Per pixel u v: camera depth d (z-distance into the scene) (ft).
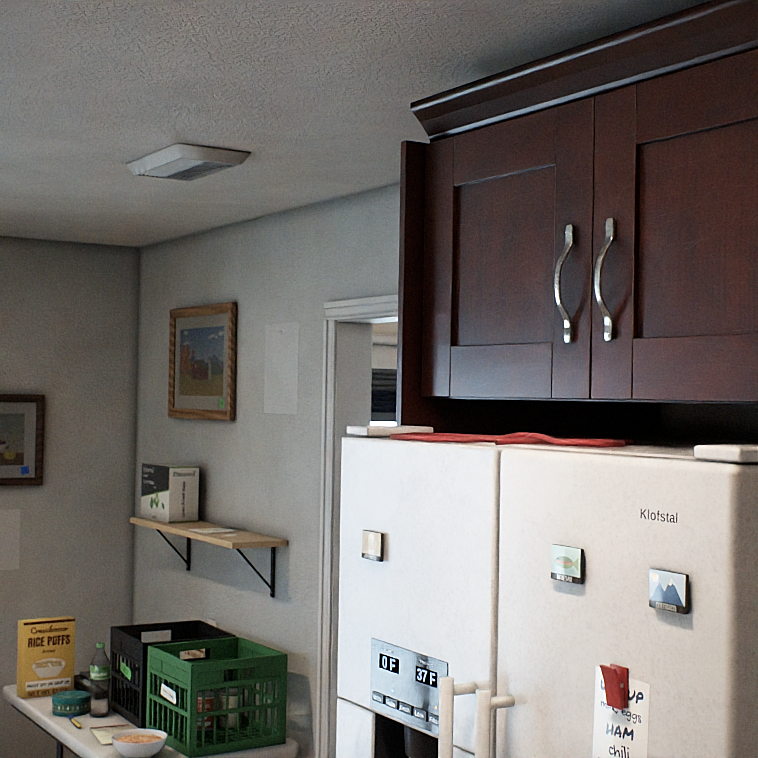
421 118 7.759
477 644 6.188
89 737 13.118
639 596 5.245
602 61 6.373
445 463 6.455
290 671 13.440
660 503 5.154
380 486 6.980
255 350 14.326
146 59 7.585
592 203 6.481
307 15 6.650
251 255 14.470
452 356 7.501
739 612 4.842
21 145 10.316
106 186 12.302
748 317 5.627
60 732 13.399
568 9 6.470
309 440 13.202
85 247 17.021
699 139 5.902
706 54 5.880
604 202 6.400
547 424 8.328
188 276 15.991
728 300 5.728
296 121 9.230
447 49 7.252
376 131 9.530
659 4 6.363
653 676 5.165
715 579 4.894
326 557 12.782
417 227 7.792
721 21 5.693
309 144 10.068
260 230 14.289
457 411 7.946
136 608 17.238
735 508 4.841
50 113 9.107
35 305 16.660
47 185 12.304
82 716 13.960
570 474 5.631
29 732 16.596
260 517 14.123
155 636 16.642
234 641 13.864
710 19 5.725
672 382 5.969
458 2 6.387
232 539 13.487
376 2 6.410
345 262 12.654
